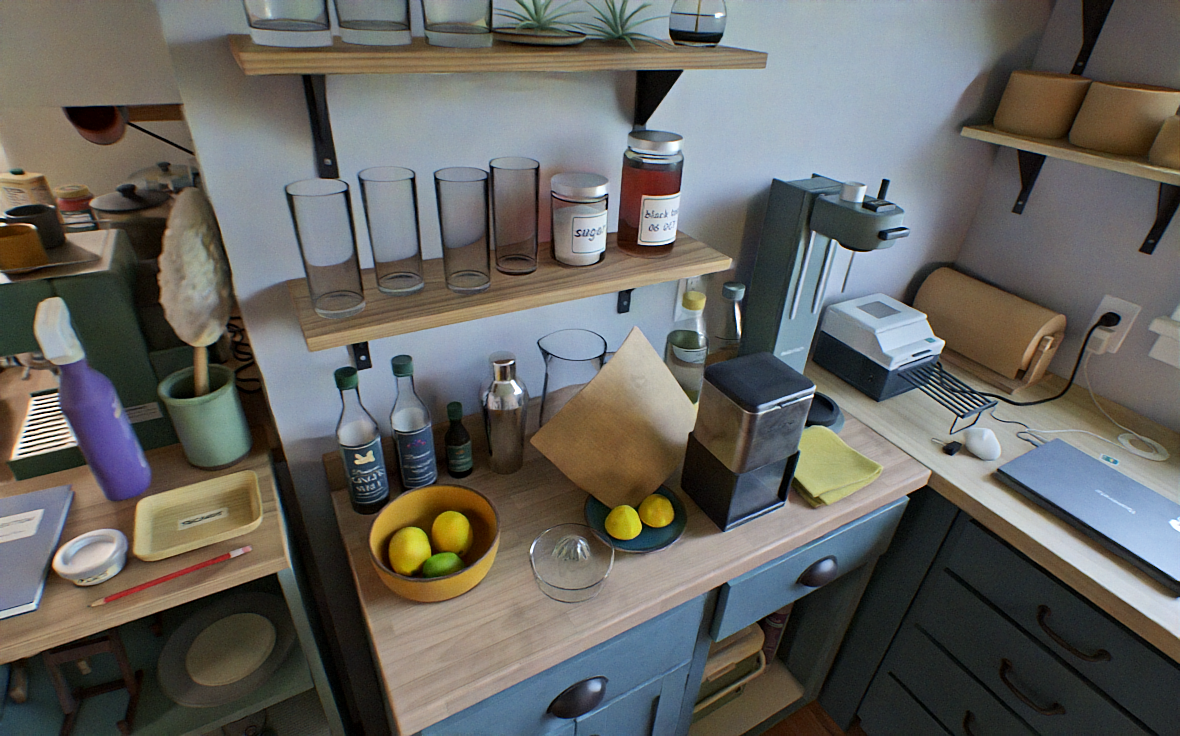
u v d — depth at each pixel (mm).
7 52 694
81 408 787
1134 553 994
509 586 882
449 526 885
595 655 875
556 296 851
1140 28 1237
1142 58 1244
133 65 751
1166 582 964
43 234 916
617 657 911
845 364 1414
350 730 1311
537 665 802
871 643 1472
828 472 1097
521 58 670
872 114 1237
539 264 924
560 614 848
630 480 1043
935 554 1259
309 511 1042
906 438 1262
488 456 1069
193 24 661
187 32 661
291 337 880
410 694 744
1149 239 1297
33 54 705
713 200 1143
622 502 1016
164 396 860
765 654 1593
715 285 1258
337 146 788
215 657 977
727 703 1565
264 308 842
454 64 640
